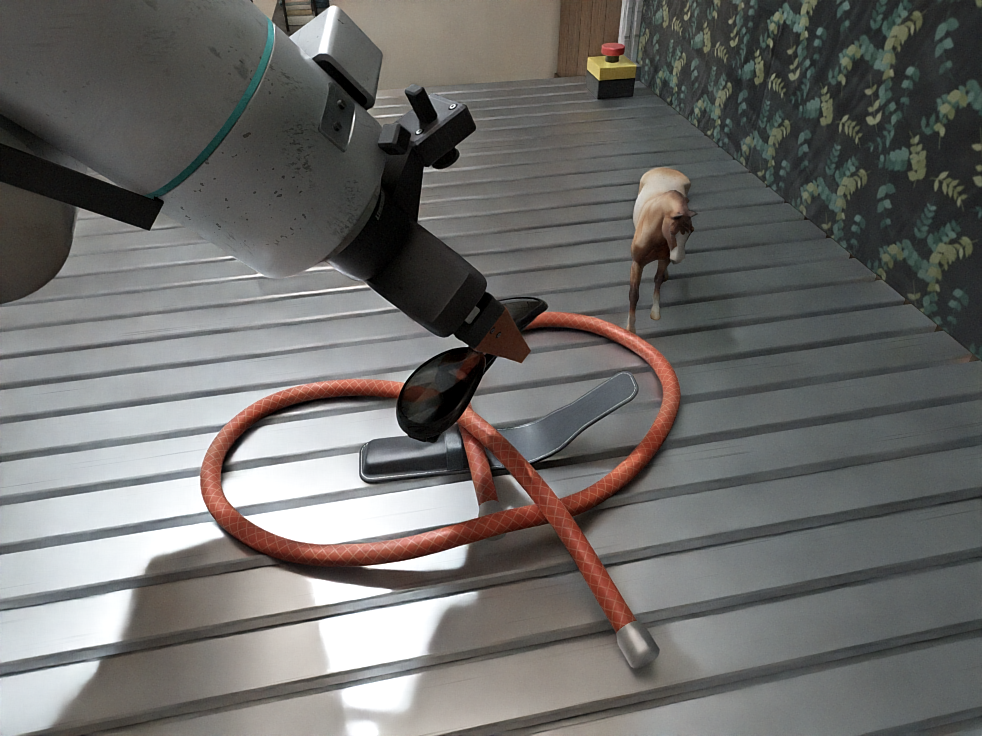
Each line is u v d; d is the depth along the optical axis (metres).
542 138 1.099
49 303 0.743
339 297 0.749
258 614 0.456
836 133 0.811
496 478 0.547
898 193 0.731
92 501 0.531
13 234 0.287
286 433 0.587
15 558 0.491
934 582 0.471
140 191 0.295
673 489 0.539
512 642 0.443
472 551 0.493
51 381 0.649
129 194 0.289
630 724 0.400
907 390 0.625
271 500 0.531
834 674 0.422
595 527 0.509
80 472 0.554
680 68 1.161
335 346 0.689
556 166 1.014
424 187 0.968
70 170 0.274
